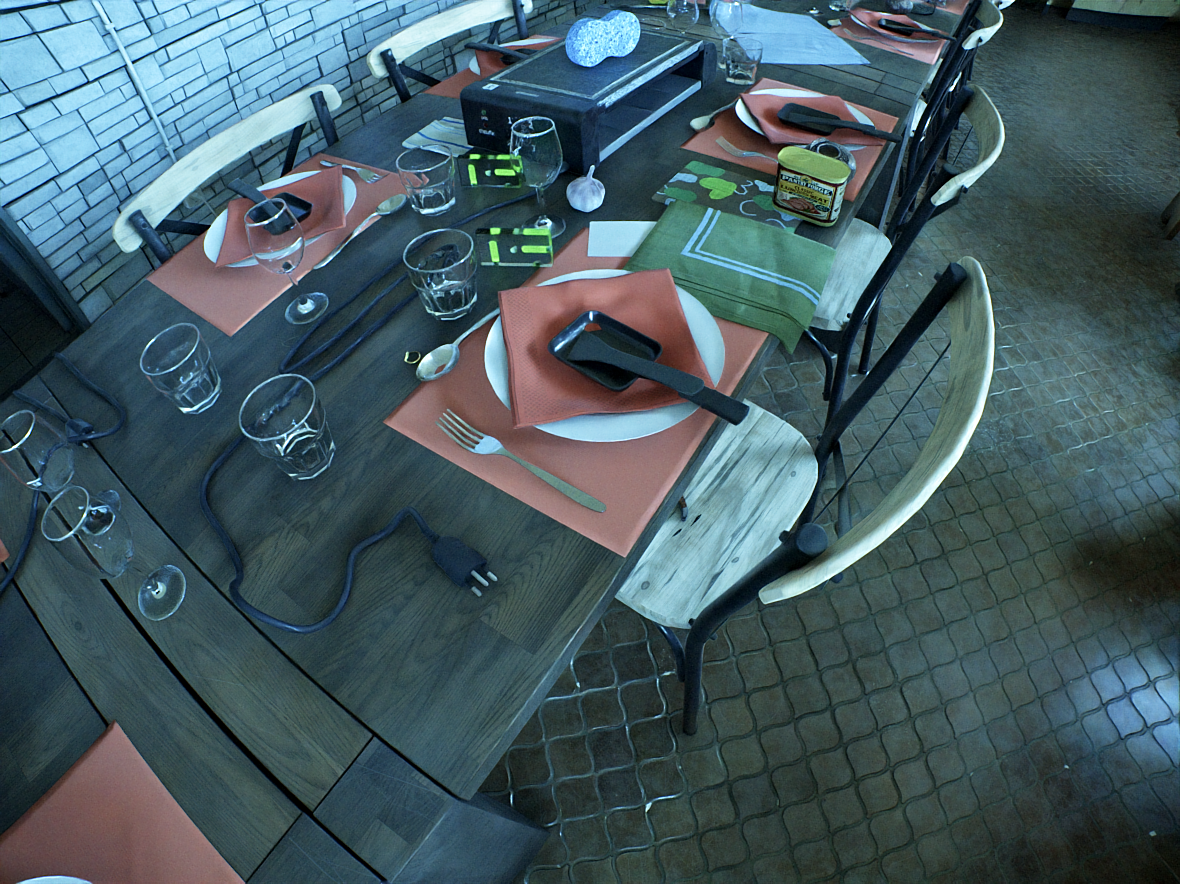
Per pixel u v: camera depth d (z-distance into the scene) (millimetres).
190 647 515
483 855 630
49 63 1417
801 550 466
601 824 1065
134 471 641
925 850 973
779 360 1740
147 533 590
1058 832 955
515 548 572
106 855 397
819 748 1125
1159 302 1895
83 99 1522
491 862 694
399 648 517
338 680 499
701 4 1547
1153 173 2525
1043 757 1046
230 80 1930
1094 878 906
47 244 1622
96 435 634
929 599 1294
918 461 553
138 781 434
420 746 466
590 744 1161
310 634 525
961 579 1315
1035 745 1064
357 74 2411
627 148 998
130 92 1641
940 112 2014
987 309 612
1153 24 4017
